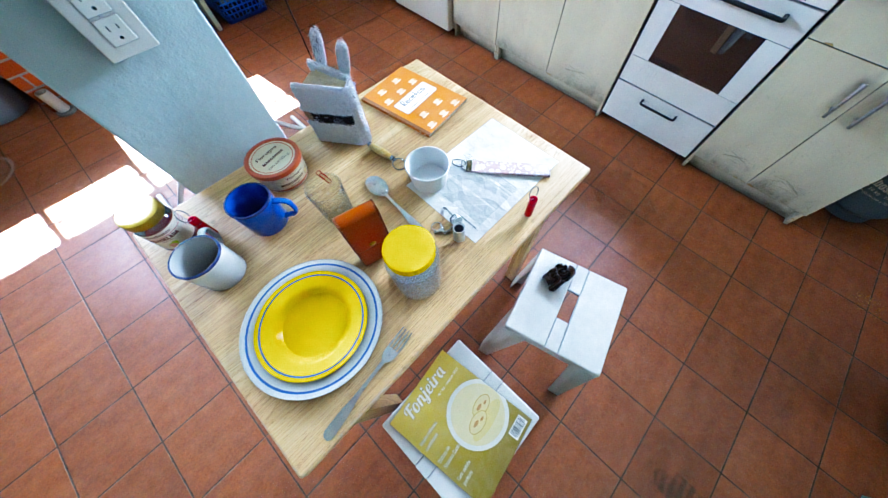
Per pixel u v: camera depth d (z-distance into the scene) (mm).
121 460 1051
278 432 476
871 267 1429
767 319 1310
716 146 1491
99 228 1450
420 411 739
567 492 1033
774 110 1255
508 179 704
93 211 1491
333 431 474
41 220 1463
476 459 698
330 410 490
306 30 2191
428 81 840
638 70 1512
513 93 1928
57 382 1155
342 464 1057
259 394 499
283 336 532
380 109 790
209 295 571
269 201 574
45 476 1028
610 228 1499
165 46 531
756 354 1245
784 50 1130
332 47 2107
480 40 2116
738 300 1346
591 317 853
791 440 1112
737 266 1419
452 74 2001
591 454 1082
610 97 1701
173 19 518
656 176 1649
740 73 1258
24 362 1184
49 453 1056
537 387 1176
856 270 1421
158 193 1544
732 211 1556
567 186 699
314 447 468
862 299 1358
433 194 681
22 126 1731
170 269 509
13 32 414
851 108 1106
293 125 1650
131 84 529
